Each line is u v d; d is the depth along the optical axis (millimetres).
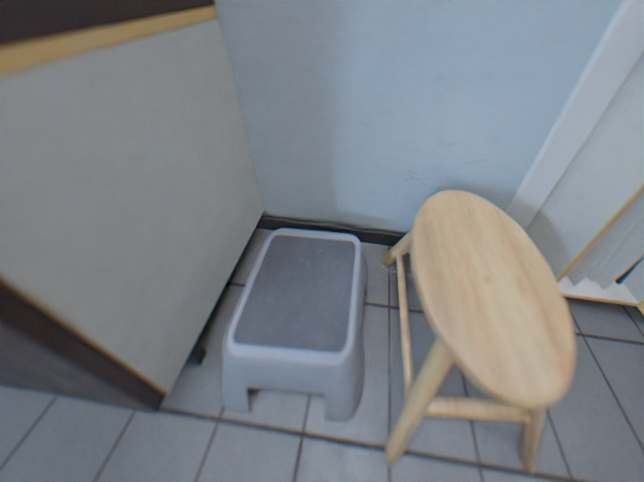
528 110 503
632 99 434
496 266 402
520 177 596
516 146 551
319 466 415
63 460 404
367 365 525
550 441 454
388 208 702
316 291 498
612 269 586
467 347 310
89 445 418
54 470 396
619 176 444
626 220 499
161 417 448
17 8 209
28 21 216
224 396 457
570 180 551
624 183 434
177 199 404
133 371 360
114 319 318
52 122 238
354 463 420
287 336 435
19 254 224
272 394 481
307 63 497
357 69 493
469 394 499
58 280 255
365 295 638
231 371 416
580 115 483
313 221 768
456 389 503
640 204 476
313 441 437
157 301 383
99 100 277
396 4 425
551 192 605
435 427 459
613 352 571
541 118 509
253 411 461
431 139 564
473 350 308
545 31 424
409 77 491
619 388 521
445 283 374
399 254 613
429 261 401
